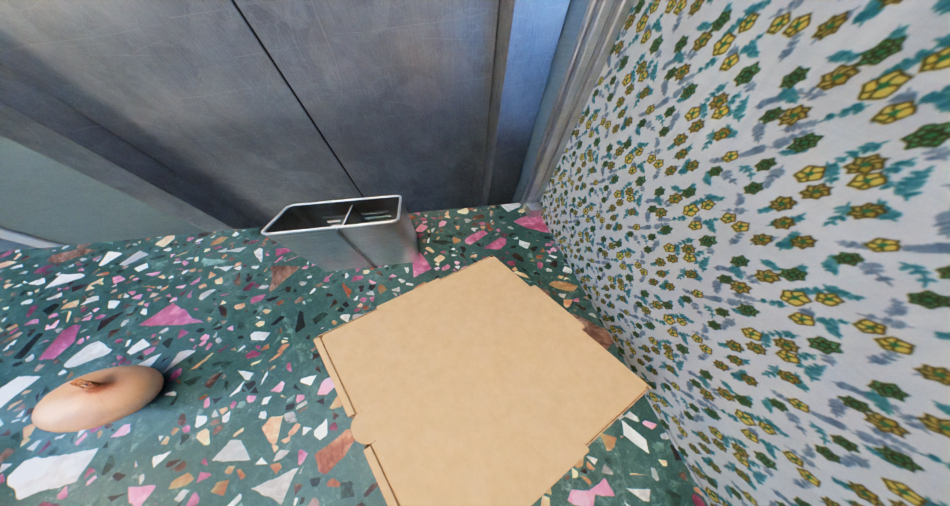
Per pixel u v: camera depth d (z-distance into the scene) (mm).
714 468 211
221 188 723
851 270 119
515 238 440
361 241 319
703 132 171
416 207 941
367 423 210
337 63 469
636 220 244
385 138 638
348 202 351
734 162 157
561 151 351
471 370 238
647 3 192
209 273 402
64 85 445
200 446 258
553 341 257
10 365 314
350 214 338
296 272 400
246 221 856
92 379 248
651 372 264
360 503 229
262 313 355
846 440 131
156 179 603
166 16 381
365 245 331
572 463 194
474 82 536
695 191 183
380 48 456
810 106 122
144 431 267
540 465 193
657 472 239
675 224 204
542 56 442
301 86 498
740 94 147
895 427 115
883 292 111
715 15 152
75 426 230
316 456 251
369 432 206
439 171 776
